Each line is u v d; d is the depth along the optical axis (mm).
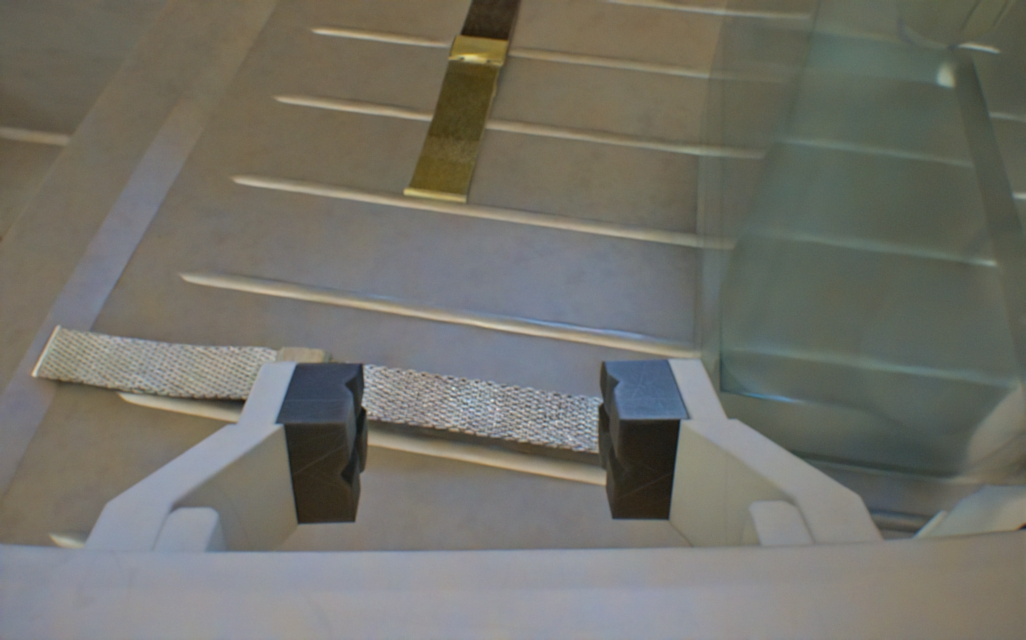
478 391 240
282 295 268
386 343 257
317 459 114
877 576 75
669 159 308
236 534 106
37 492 226
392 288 270
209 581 75
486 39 341
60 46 494
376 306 265
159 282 272
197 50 338
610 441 125
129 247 280
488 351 255
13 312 257
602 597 73
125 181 292
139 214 288
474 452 233
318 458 114
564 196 296
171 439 237
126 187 291
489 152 310
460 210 290
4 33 494
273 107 325
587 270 275
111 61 496
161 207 292
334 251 280
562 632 70
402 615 72
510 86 334
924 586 73
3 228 503
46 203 286
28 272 267
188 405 242
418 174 300
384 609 72
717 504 108
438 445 234
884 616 71
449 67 332
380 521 222
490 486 228
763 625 70
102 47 489
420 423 240
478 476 230
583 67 341
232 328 261
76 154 301
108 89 323
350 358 254
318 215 290
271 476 110
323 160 307
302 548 217
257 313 264
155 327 261
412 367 252
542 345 257
